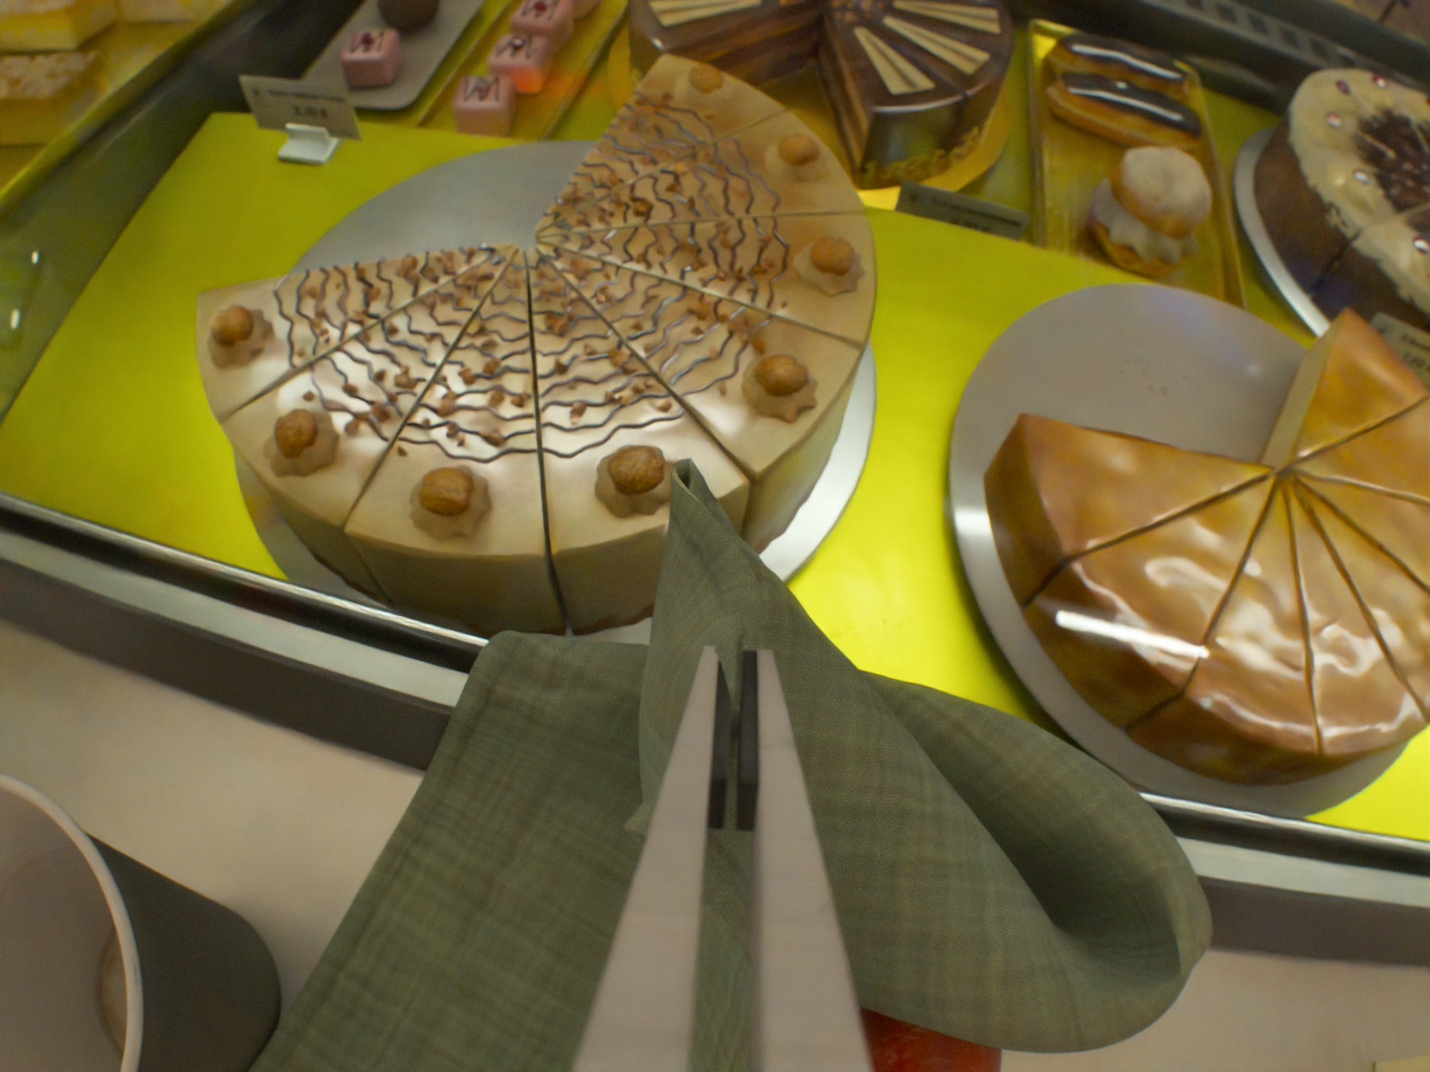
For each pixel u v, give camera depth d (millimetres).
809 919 73
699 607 160
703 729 105
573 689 222
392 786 264
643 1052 59
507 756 244
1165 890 183
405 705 247
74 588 258
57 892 205
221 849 253
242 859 252
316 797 262
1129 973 185
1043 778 202
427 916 247
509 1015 236
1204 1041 231
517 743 237
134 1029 135
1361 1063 223
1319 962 239
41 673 274
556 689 222
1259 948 235
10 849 182
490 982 239
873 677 215
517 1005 237
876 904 179
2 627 281
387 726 253
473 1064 229
